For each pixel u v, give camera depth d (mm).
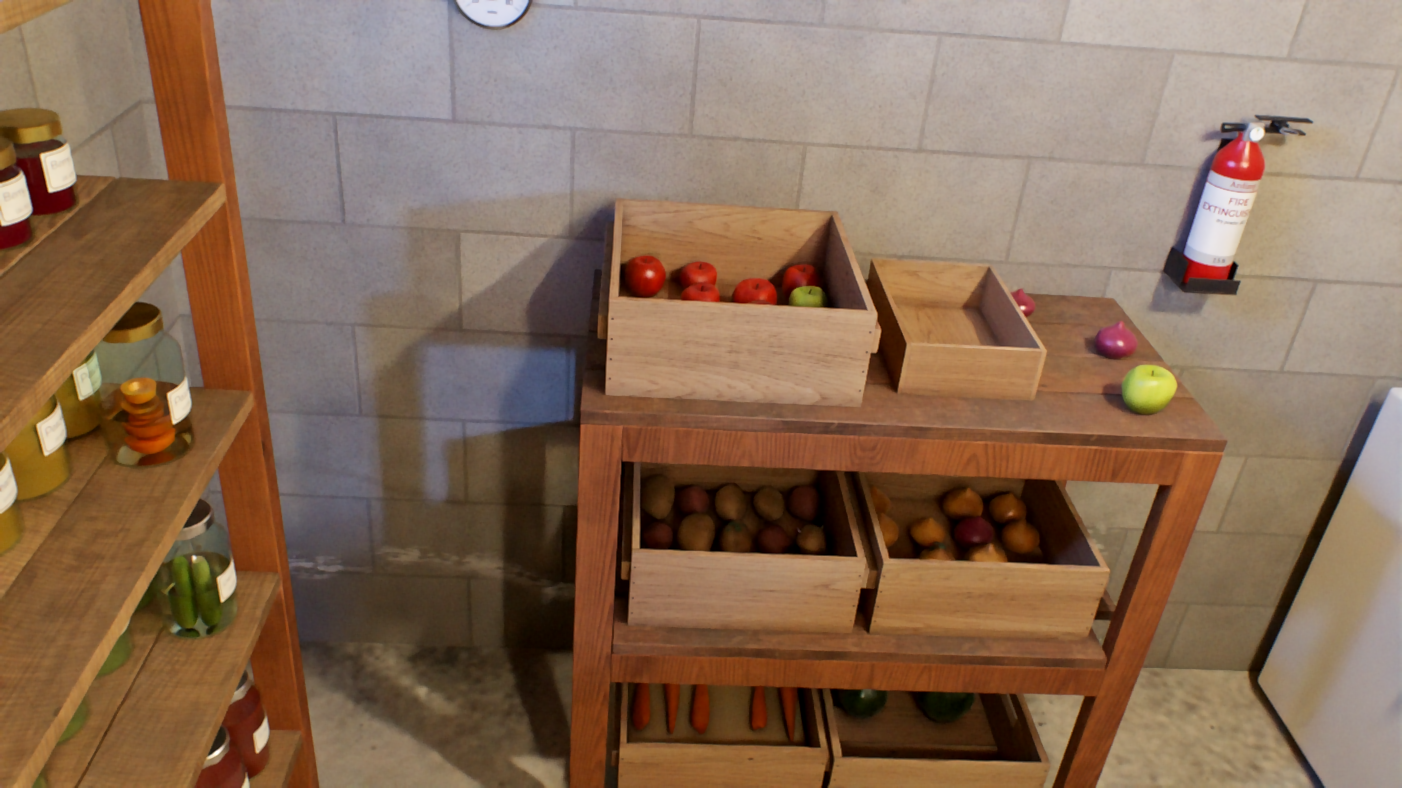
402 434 2233
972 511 2185
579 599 1817
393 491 2303
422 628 2497
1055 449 1699
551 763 2265
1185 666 2645
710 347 1638
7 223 1074
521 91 1892
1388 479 2164
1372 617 2191
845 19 1850
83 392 1284
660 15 1836
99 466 1266
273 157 1934
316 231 2007
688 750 2072
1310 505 2410
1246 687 2611
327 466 2266
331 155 1936
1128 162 1996
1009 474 1720
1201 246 2002
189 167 1274
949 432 1679
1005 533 2140
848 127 1944
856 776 2126
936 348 1705
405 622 2486
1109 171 2003
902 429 1673
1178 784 2345
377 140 1926
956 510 2190
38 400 895
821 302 1854
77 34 1650
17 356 925
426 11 1819
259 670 1672
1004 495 2215
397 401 2194
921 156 1976
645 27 1845
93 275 1060
